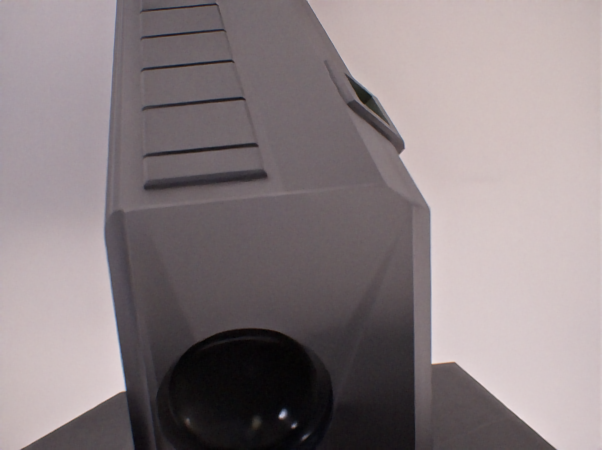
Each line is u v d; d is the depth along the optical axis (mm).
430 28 212
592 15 215
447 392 126
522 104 220
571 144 225
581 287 238
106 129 211
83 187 215
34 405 232
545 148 224
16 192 214
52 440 119
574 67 218
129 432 120
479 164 224
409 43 212
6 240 217
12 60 204
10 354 227
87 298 224
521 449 119
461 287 234
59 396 232
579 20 215
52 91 207
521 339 241
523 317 239
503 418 122
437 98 217
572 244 233
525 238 231
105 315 226
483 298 236
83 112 209
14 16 201
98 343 228
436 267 231
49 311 224
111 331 228
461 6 211
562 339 242
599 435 253
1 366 228
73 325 226
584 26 215
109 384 232
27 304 223
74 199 216
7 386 229
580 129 223
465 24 212
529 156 224
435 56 214
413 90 216
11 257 219
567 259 235
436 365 129
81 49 205
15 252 218
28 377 229
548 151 224
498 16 212
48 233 218
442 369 129
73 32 203
